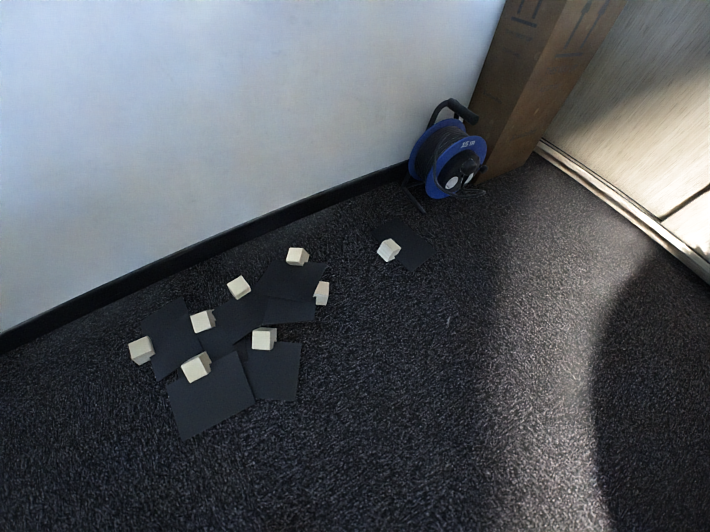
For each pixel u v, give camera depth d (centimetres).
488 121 59.5
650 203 59.5
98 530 29.0
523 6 40.8
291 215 61.5
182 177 40.1
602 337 47.0
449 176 55.6
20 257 33.1
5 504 29.0
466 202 68.8
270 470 35.2
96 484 32.2
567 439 37.1
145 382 41.5
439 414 40.0
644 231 62.7
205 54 29.2
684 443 35.2
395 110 53.7
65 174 29.7
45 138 25.7
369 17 35.8
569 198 71.5
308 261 57.1
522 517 31.5
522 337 47.4
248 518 31.6
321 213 65.5
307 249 58.9
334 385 42.6
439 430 38.7
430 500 33.2
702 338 46.1
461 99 61.4
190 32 26.7
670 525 29.0
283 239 60.5
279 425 38.8
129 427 37.2
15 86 21.0
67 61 22.3
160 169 37.0
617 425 37.8
